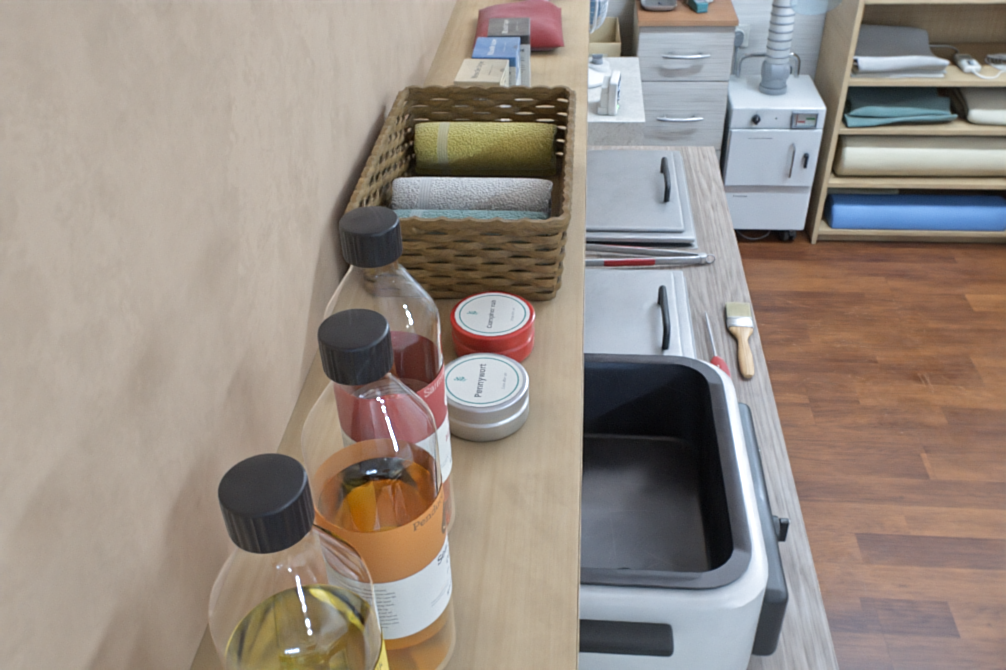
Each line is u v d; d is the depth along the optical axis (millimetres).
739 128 3058
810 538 2222
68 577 396
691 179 1880
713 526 1023
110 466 429
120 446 438
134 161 444
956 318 2923
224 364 564
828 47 3151
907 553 2177
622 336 1409
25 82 356
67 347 390
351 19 848
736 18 2873
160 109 470
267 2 623
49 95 372
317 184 753
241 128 582
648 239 1664
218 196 548
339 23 807
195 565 529
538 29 1313
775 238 3353
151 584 474
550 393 710
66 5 382
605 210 1729
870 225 3259
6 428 350
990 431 2502
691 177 1887
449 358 750
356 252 471
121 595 443
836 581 2118
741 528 911
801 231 3387
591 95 2566
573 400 703
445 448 557
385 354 399
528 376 728
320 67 753
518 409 667
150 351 466
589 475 1146
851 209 3250
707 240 1684
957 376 2693
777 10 2958
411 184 873
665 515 1089
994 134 3022
